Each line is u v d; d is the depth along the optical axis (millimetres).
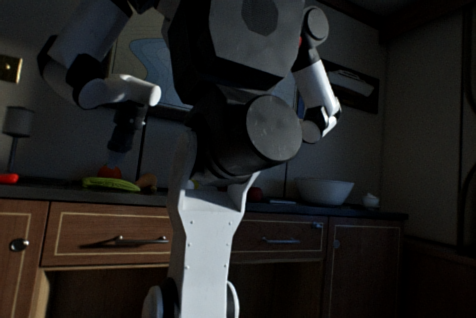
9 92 1021
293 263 1347
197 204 608
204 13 513
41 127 1059
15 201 731
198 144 540
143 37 1218
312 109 837
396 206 1735
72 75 577
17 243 727
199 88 618
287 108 453
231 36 506
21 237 733
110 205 828
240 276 1390
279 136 431
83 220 796
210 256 593
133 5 639
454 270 1233
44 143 1061
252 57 527
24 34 1049
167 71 1257
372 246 1298
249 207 1015
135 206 858
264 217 1054
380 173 1865
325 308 1162
